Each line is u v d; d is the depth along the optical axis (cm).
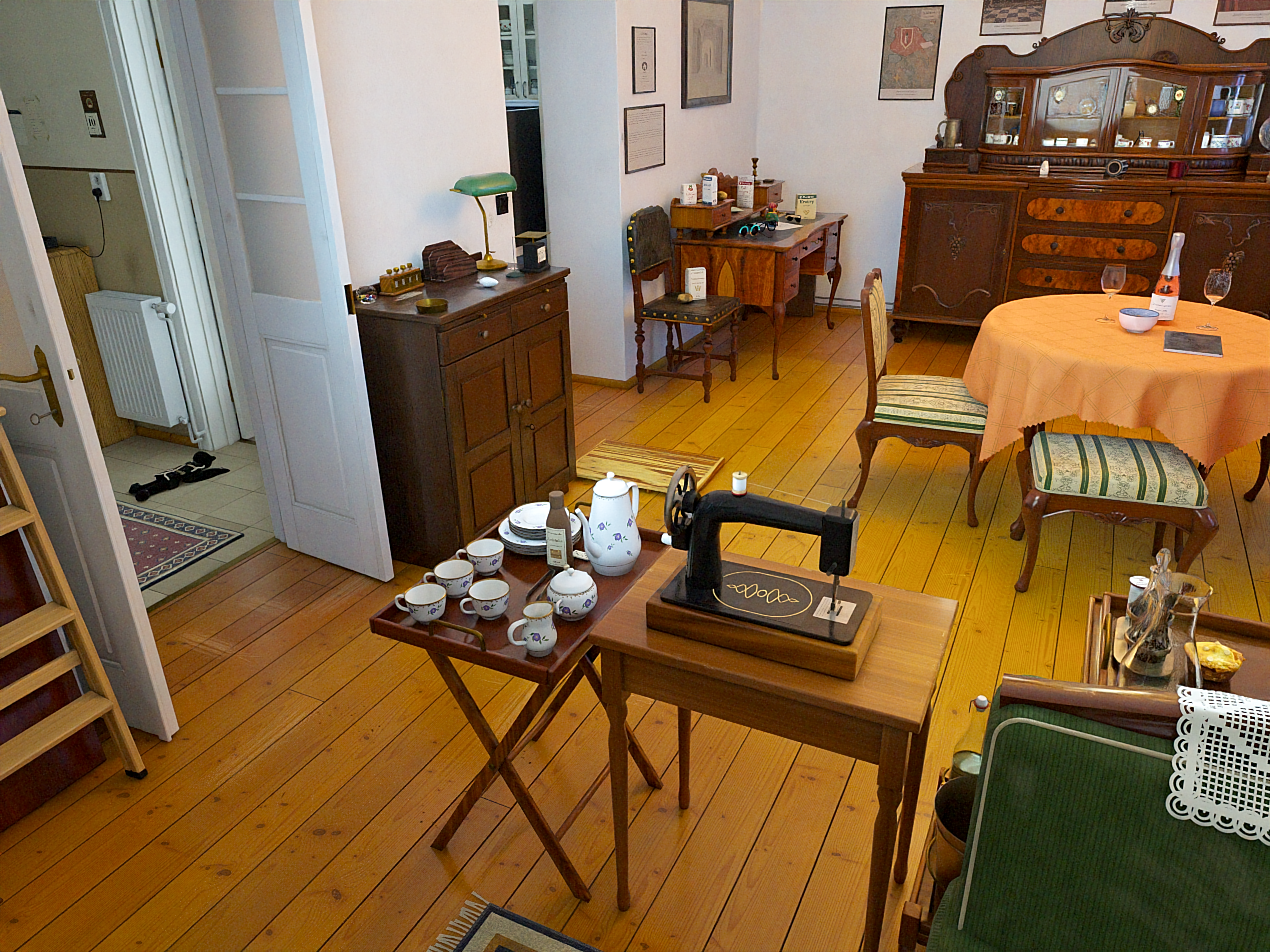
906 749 149.4
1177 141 501.6
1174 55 486.6
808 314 651.2
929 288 563.9
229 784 237.0
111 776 240.8
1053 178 506.6
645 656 165.1
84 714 223.8
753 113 626.3
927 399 355.3
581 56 456.5
